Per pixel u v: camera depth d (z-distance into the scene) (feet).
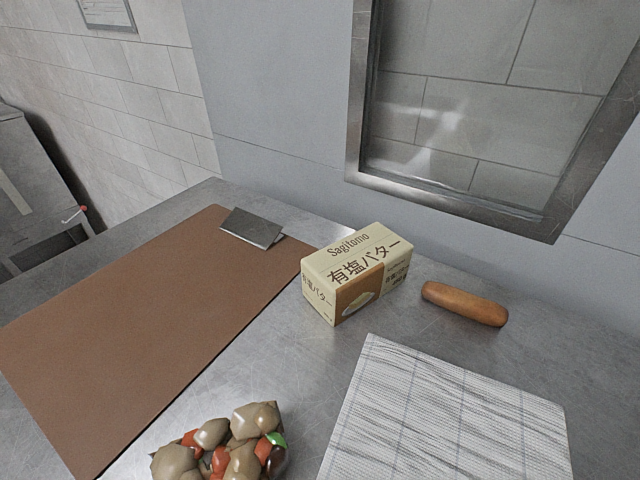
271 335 1.096
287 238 1.507
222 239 1.505
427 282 1.208
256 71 1.701
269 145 1.957
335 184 1.821
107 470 0.791
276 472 0.713
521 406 0.877
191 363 1.006
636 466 0.788
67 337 1.085
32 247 6.328
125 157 3.700
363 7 1.229
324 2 1.306
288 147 1.874
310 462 0.800
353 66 1.379
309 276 1.092
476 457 0.791
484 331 1.101
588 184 1.126
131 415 0.884
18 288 1.280
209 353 1.033
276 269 1.340
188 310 1.173
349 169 1.699
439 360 0.985
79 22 2.714
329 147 1.700
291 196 2.104
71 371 0.988
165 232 1.553
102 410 0.895
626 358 1.016
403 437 0.822
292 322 1.138
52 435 0.846
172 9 2.029
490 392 0.907
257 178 2.207
